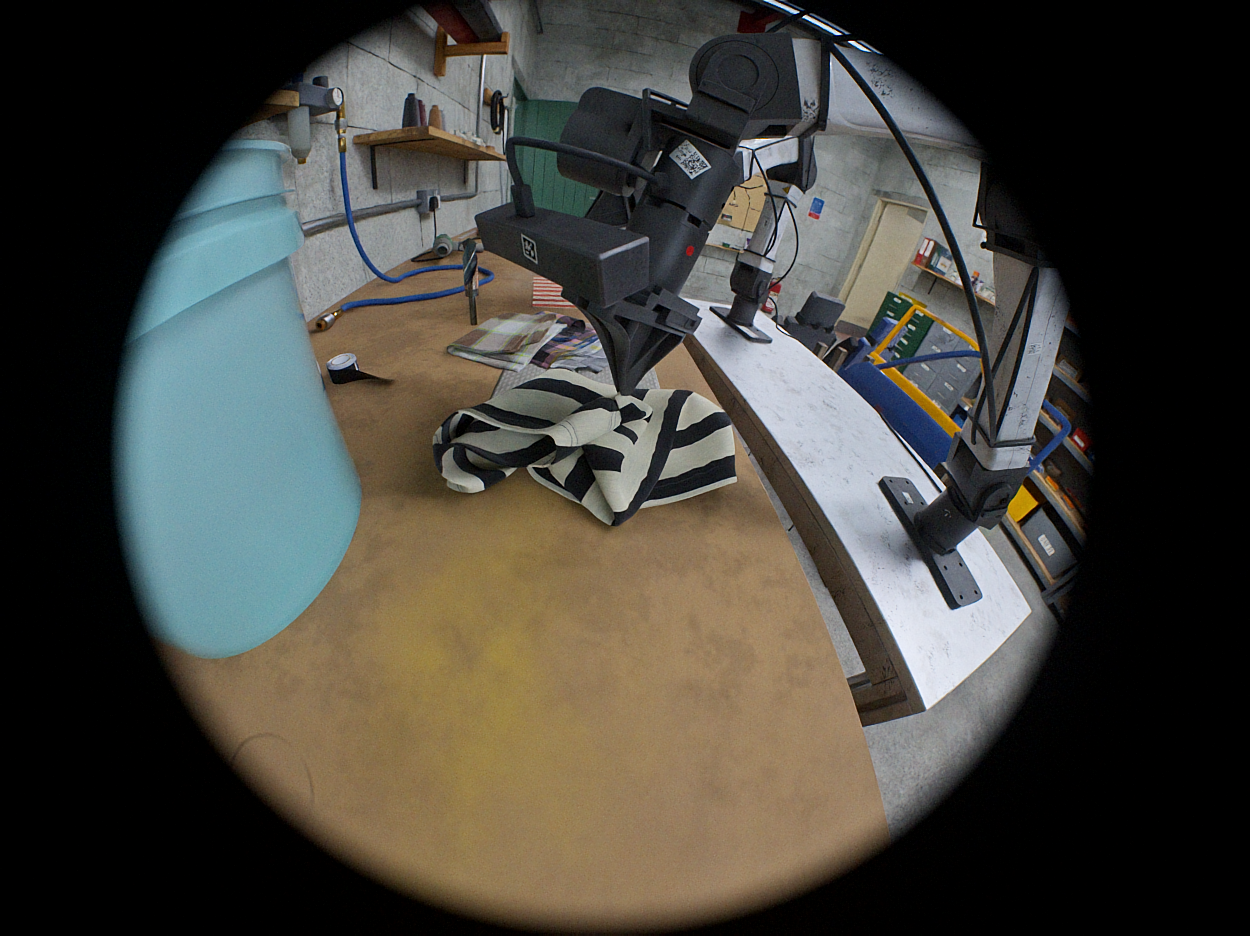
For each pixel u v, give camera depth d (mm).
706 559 277
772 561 281
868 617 255
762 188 3193
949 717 743
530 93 2341
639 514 305
